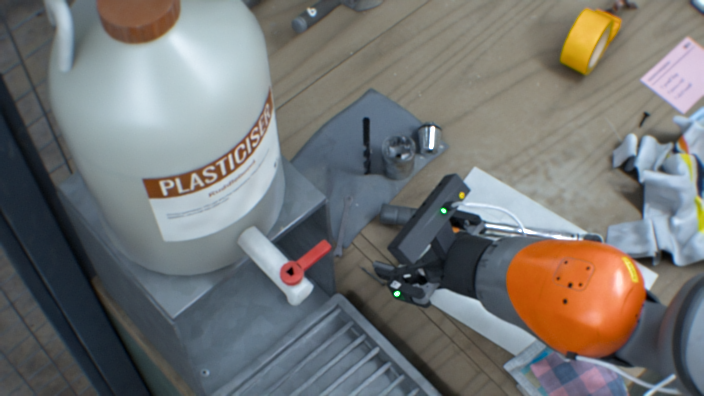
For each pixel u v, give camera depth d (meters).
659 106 1.582
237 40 0.941
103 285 1.438
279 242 1.466
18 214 1.207
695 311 1.053
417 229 1.278
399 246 1.265
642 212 1.503
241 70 0.942
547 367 1.380
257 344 1.413
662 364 1.092
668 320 1.080
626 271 1.146
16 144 1.120
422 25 1.645
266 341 1.415
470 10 1.658
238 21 0.950
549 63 1.614
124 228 1.079
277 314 1.432
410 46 1.627
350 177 1.525
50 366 2.386
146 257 1.123
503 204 1.506
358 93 1.589
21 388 2.363
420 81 1.599
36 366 2.386
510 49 1.625
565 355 1.219
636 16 1.657
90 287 1.438
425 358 1.409
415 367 1.404
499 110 1.576
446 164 1.536
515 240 1.258
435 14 1.655
